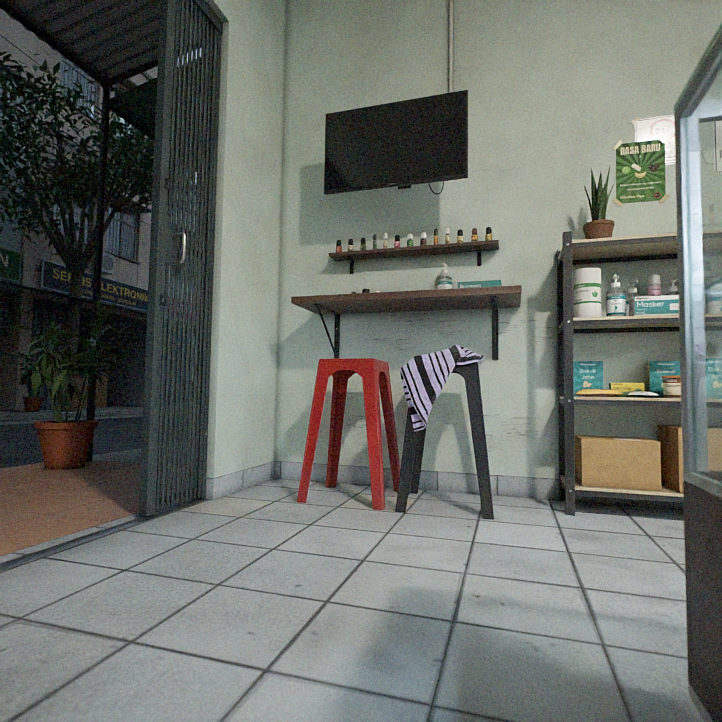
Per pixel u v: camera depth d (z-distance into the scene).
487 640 0.978
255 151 2.567
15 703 0.761
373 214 2.682
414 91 2.655
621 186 2.309
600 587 1.259
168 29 1.971
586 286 2.076
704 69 0.618
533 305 2.397
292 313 2.794
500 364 2.426
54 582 1.236
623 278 2.282
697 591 0.647
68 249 11.101
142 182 11.884
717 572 0.584
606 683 0.838
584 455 2.041
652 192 2.266
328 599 1.159
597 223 2.133
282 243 2.842
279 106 2.838
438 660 0.902
